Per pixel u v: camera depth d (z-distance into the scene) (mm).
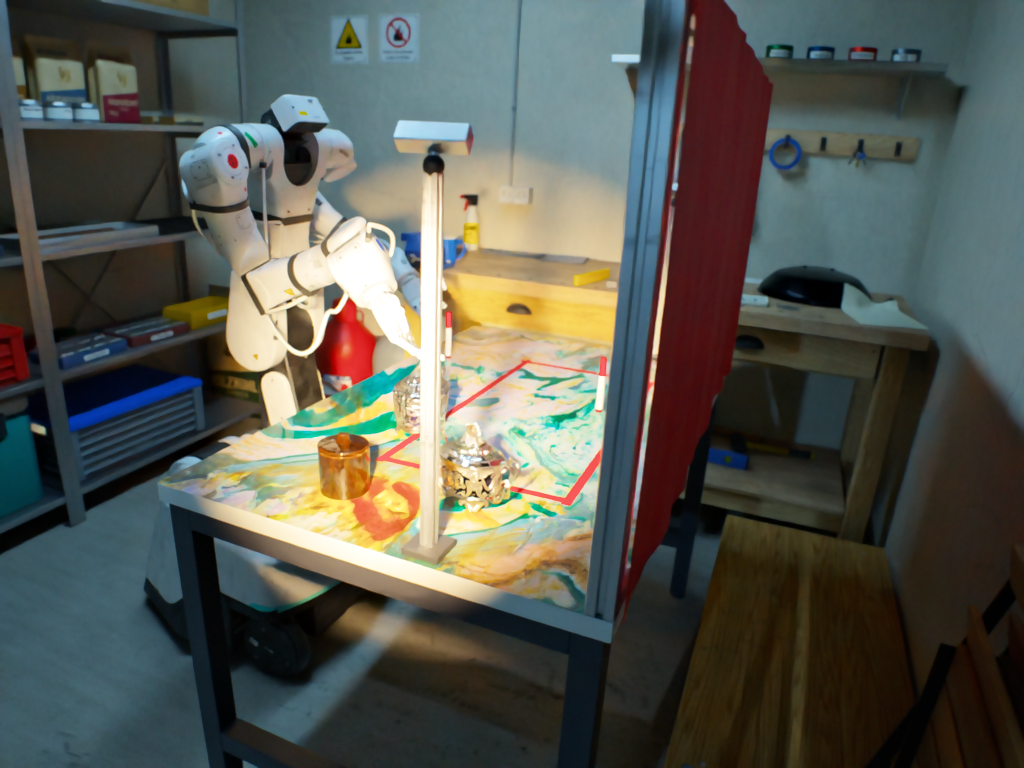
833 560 2078
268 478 1193
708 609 1813
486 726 1659
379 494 1161
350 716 1666
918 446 2038
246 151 1409
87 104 2244
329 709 1682
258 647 1749
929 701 1002
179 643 1868
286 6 3148
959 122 2204
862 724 1441
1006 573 1183
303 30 3151
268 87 3311
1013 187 1525
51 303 2636
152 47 2840
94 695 1670
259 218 1589
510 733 1642
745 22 2464
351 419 1460
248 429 3248
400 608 2069
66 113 2169
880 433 2127
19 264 2060
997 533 1265
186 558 1201
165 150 3001
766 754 1356
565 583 950
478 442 1116
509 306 2492
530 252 2951
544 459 1321
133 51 2762
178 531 1187
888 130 2391
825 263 2599
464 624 2014
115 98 2475
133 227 2600
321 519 1076
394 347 3104
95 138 2682
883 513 2374
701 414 1395
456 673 1824
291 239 1622
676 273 787
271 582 1641
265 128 1474
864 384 2568
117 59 2479
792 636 1720
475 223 2976
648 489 891
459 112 2981
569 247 2969
